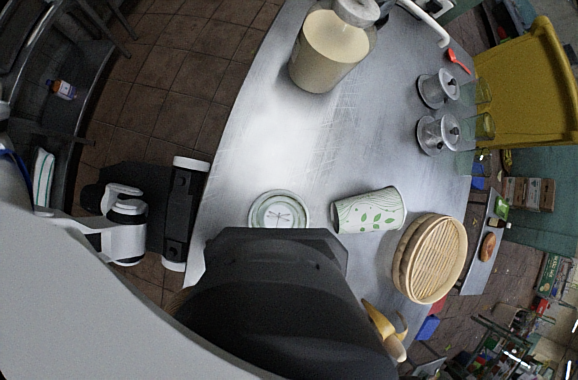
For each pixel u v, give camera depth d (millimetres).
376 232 384
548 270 2539
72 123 713
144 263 1064
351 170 365
